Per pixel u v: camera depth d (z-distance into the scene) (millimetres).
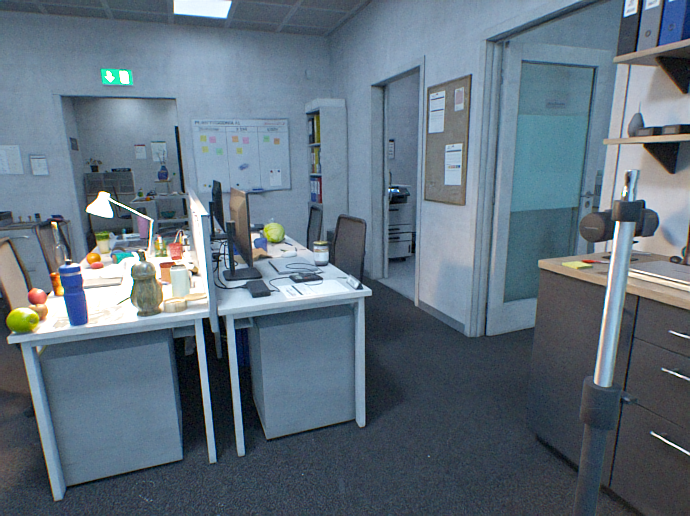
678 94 1782
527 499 1724
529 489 1776
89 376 1751
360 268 2647
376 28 4228
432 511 1675
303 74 5446
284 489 1804
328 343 2097
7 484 1865
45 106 4605
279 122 5461
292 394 2091
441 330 3447
